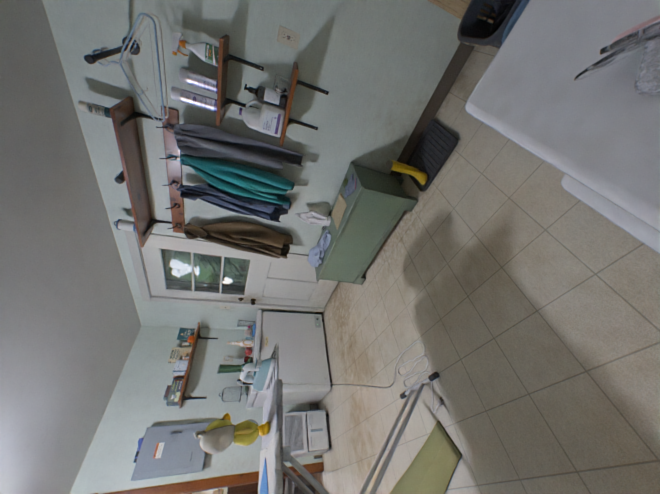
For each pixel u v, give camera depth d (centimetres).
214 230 206.5
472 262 129.3
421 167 179.0
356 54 143.9
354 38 138.7
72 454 194.6
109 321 221.1
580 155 16.6
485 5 123.6
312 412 264.9
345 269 221.5
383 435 177.4
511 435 100.8
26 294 129.4
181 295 272.8
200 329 320.9
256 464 248.3
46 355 150.4
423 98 165.5
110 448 223.3
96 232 181.9
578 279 87.9
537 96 19.8
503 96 22.7
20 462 142.7
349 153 185.1
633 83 14.7
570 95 17.7
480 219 128.5
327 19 131.7
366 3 129.4
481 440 111.8
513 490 97.3
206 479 228.4
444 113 165.6
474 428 115.6
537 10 20.8
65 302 160.1
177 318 301.0
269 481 93.8
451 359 132.8
